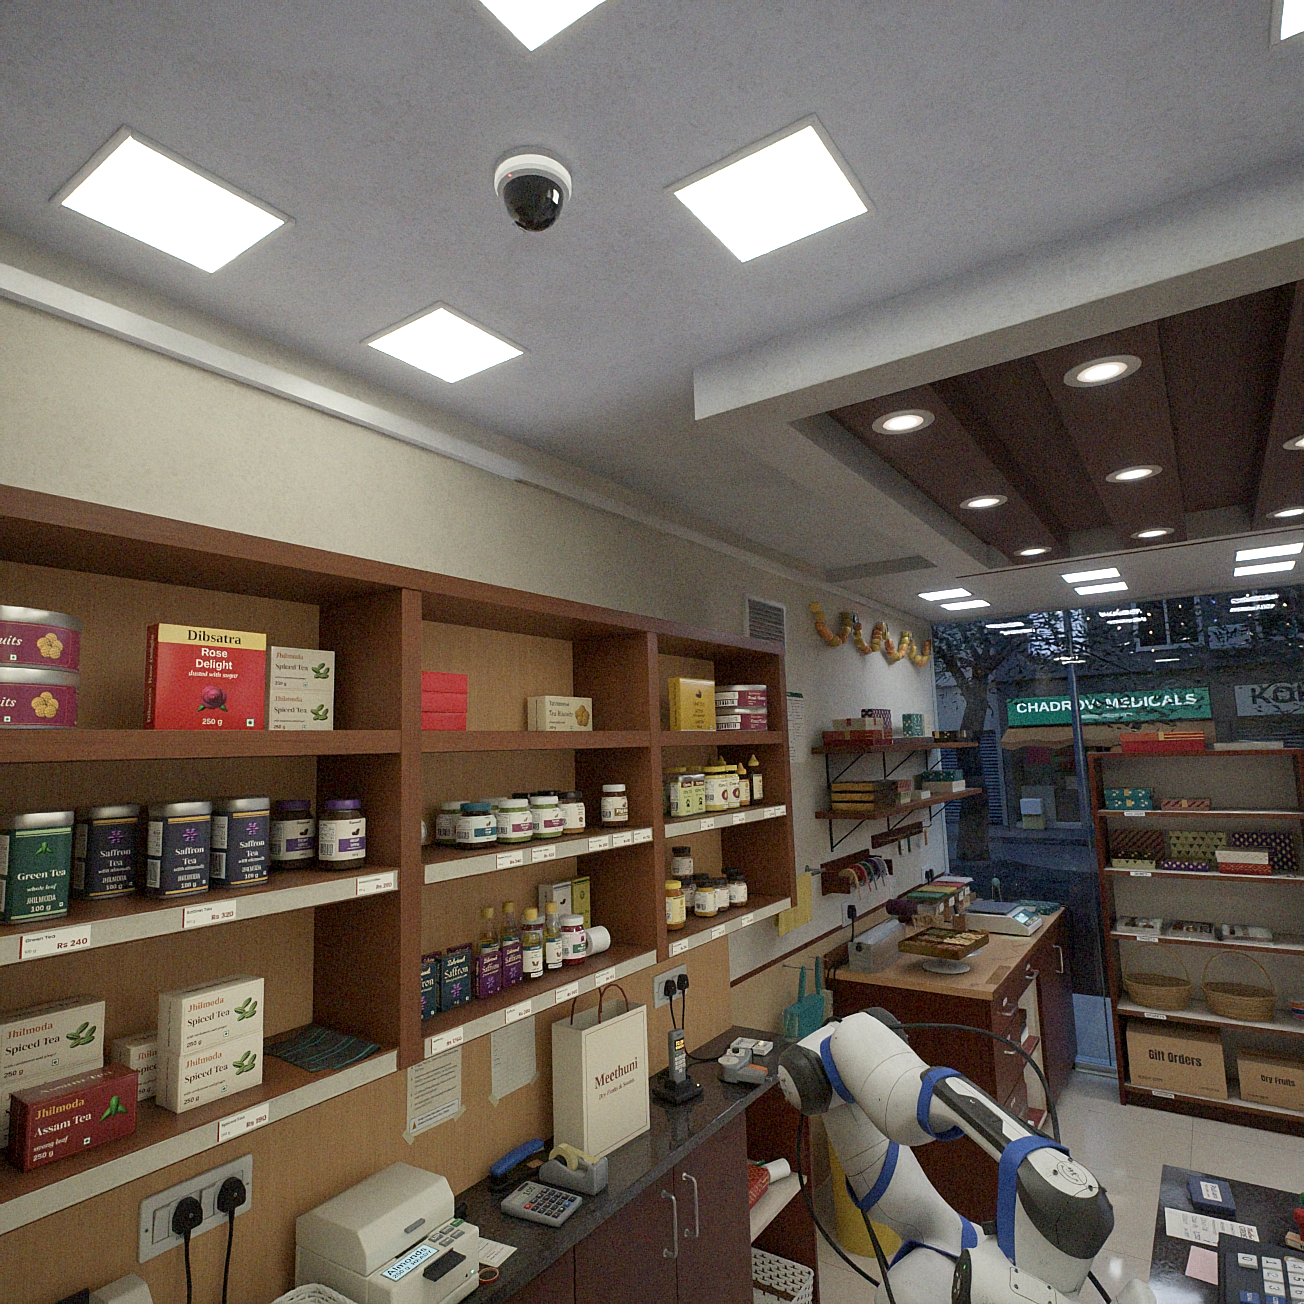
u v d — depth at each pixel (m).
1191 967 4.261
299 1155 1.489
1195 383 1.905
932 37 0.969
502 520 2.105
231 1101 1.185
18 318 1.260
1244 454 2.404
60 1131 1.027
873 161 1.172
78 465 1.309
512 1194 1.728
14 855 1.016
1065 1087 4.312
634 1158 1.904
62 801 1.237
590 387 1.869
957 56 0.997
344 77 0.999
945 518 2.890
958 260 1.420
